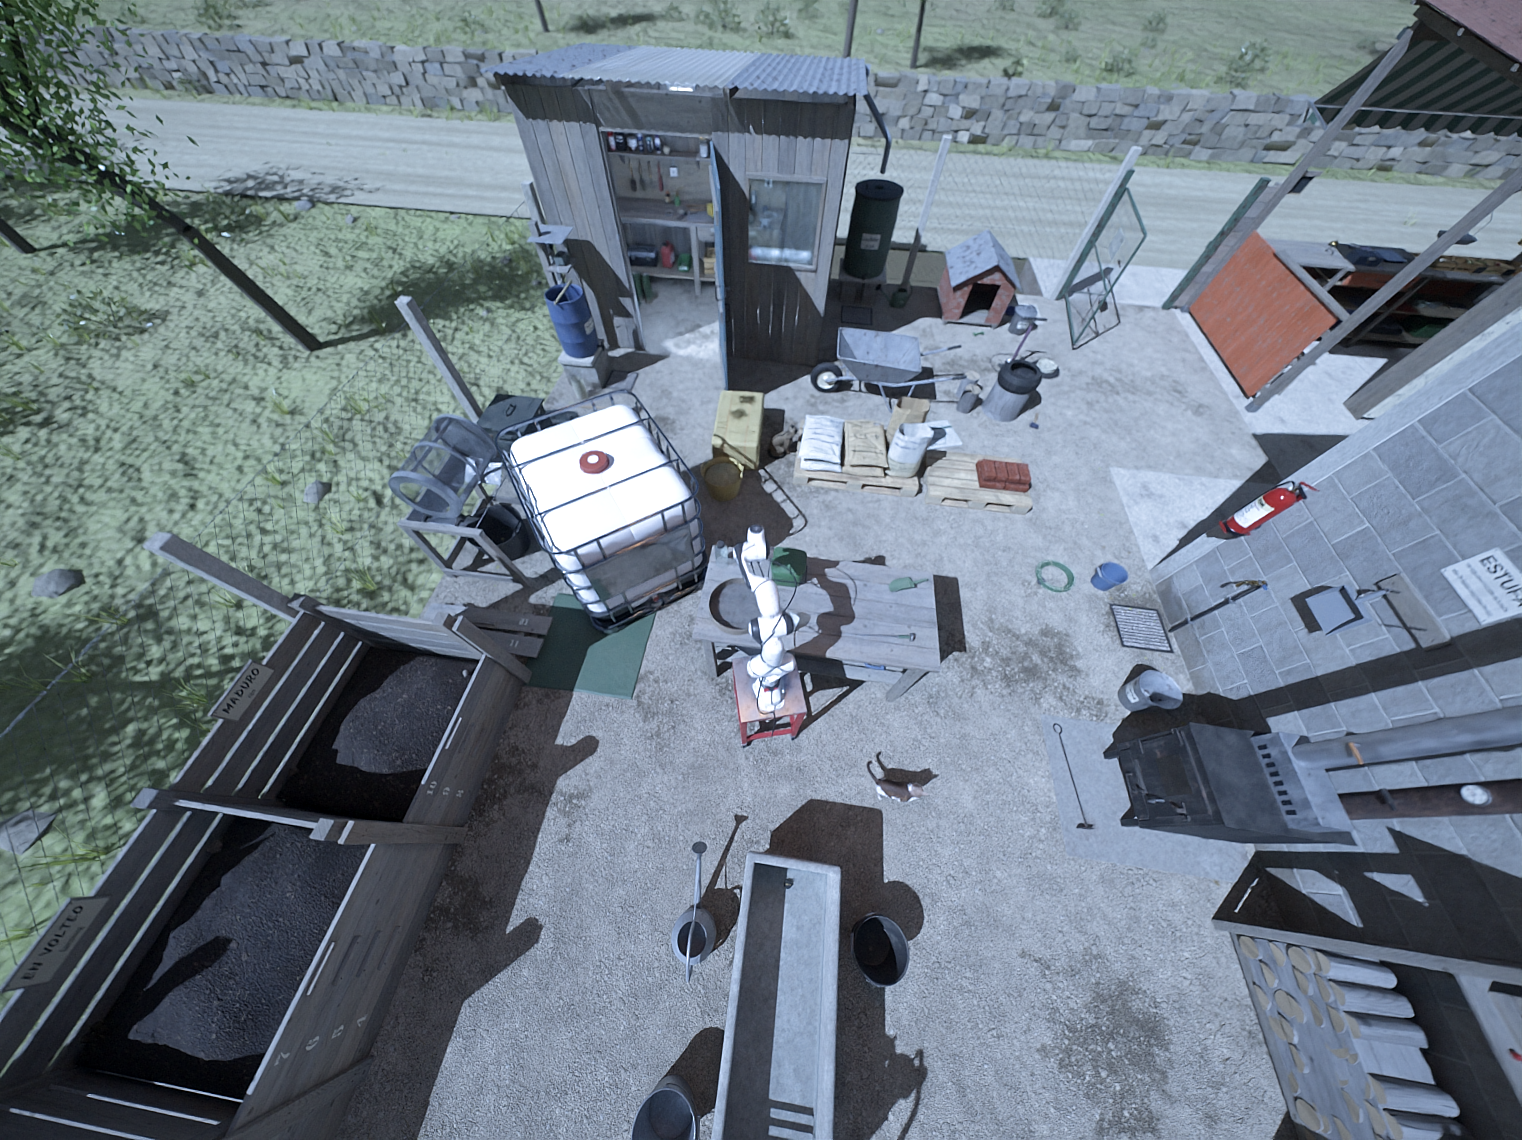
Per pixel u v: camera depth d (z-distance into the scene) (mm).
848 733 3248
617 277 4933
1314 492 2829
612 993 2499
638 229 6346
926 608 2873
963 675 3489
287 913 2109
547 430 3212
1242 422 5094
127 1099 1850
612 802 2994
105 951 2002
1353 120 5083
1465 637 2138
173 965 1987
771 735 2867
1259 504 2983
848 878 2793
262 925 2068
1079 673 3511
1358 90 4490
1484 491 2137
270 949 2046
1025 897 2755
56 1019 1881
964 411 5083
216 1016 1900
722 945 2614
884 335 4898
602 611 3363
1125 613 3791
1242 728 3074
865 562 4025
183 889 2255
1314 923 2560
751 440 4305
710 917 2596
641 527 2873
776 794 3033
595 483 2947
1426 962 1852
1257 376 5174
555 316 4558
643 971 2549
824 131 3709
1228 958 2617
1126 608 3817
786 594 2911
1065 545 4156
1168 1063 2386
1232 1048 2419
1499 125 4967
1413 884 2203
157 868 2144
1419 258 3873
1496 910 1953
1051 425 5021
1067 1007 2496
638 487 2935
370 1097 2280
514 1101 2280
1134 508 4403
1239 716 3103
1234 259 5646
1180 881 2809
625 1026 2430
